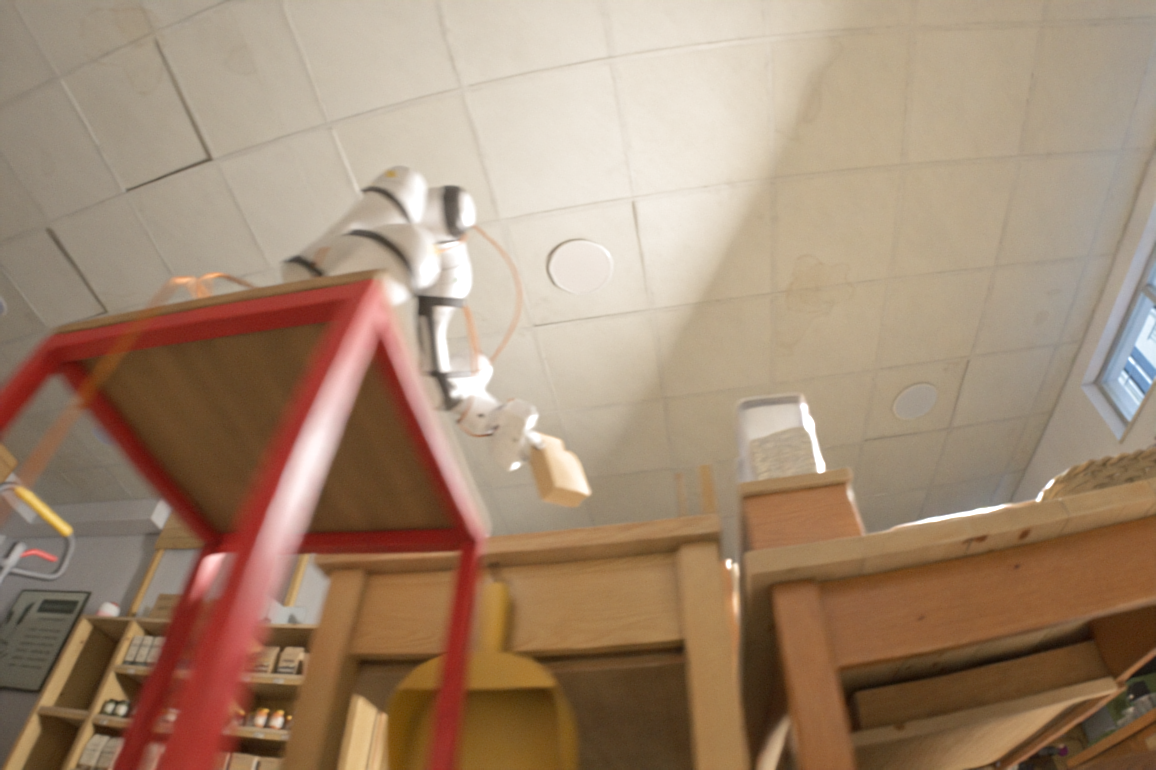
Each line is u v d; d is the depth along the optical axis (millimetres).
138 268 2781
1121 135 2221
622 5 2043
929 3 1956
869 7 1992
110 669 2880
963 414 3460
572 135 2394
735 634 1626
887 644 664
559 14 2068
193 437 631
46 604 3762
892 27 2033
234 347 541
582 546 867
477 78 2232
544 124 2362
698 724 669
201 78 2160
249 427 617
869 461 3749
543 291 2919
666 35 2115
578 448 3664
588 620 818
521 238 2730
